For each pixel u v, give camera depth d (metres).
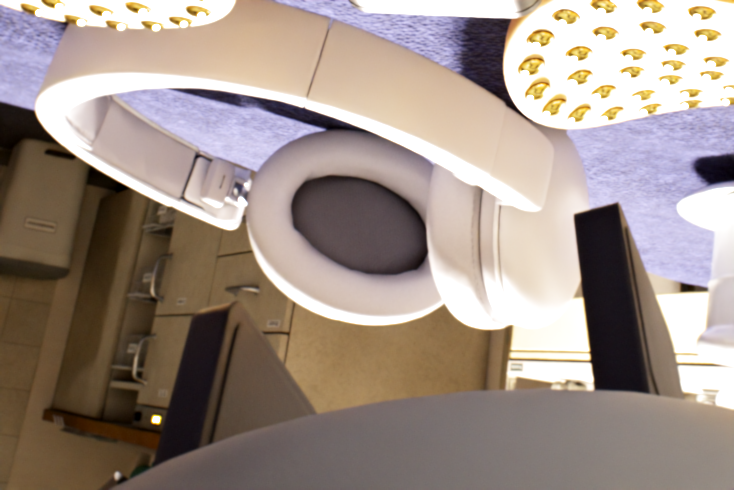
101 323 3.636
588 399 0.066
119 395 3.439
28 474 3.756
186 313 3.003
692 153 0.434
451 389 2.662
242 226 2.849
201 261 3.025
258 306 2.614
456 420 0.064
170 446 0.088
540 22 0.227
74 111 0.380
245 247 2.790
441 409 0.066
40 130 3.614
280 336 2.464
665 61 0.238
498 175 0.323
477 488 0.059
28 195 3.681
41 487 3.768
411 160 0.451
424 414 0.065
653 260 0.680
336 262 0.437
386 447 0.063
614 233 0.090
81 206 3.787
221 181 0.436
